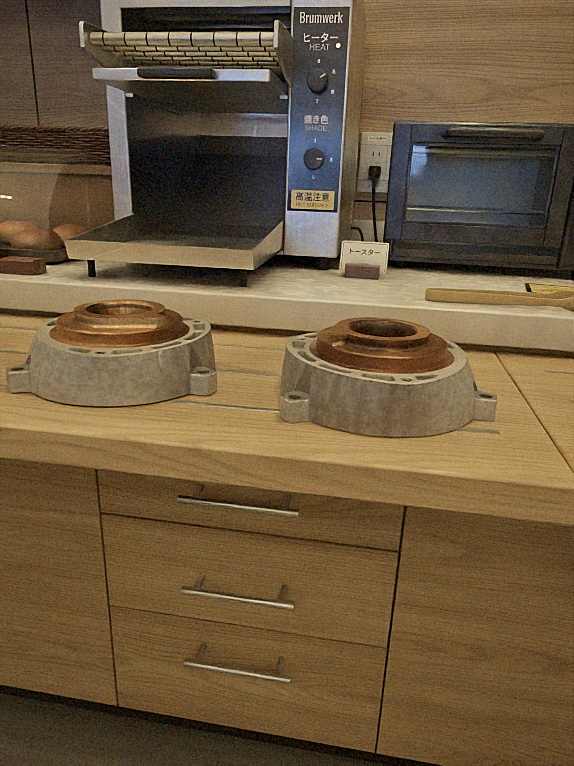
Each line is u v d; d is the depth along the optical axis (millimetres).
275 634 858
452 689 836
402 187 877
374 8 1100
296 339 506
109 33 719
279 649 867
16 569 903
